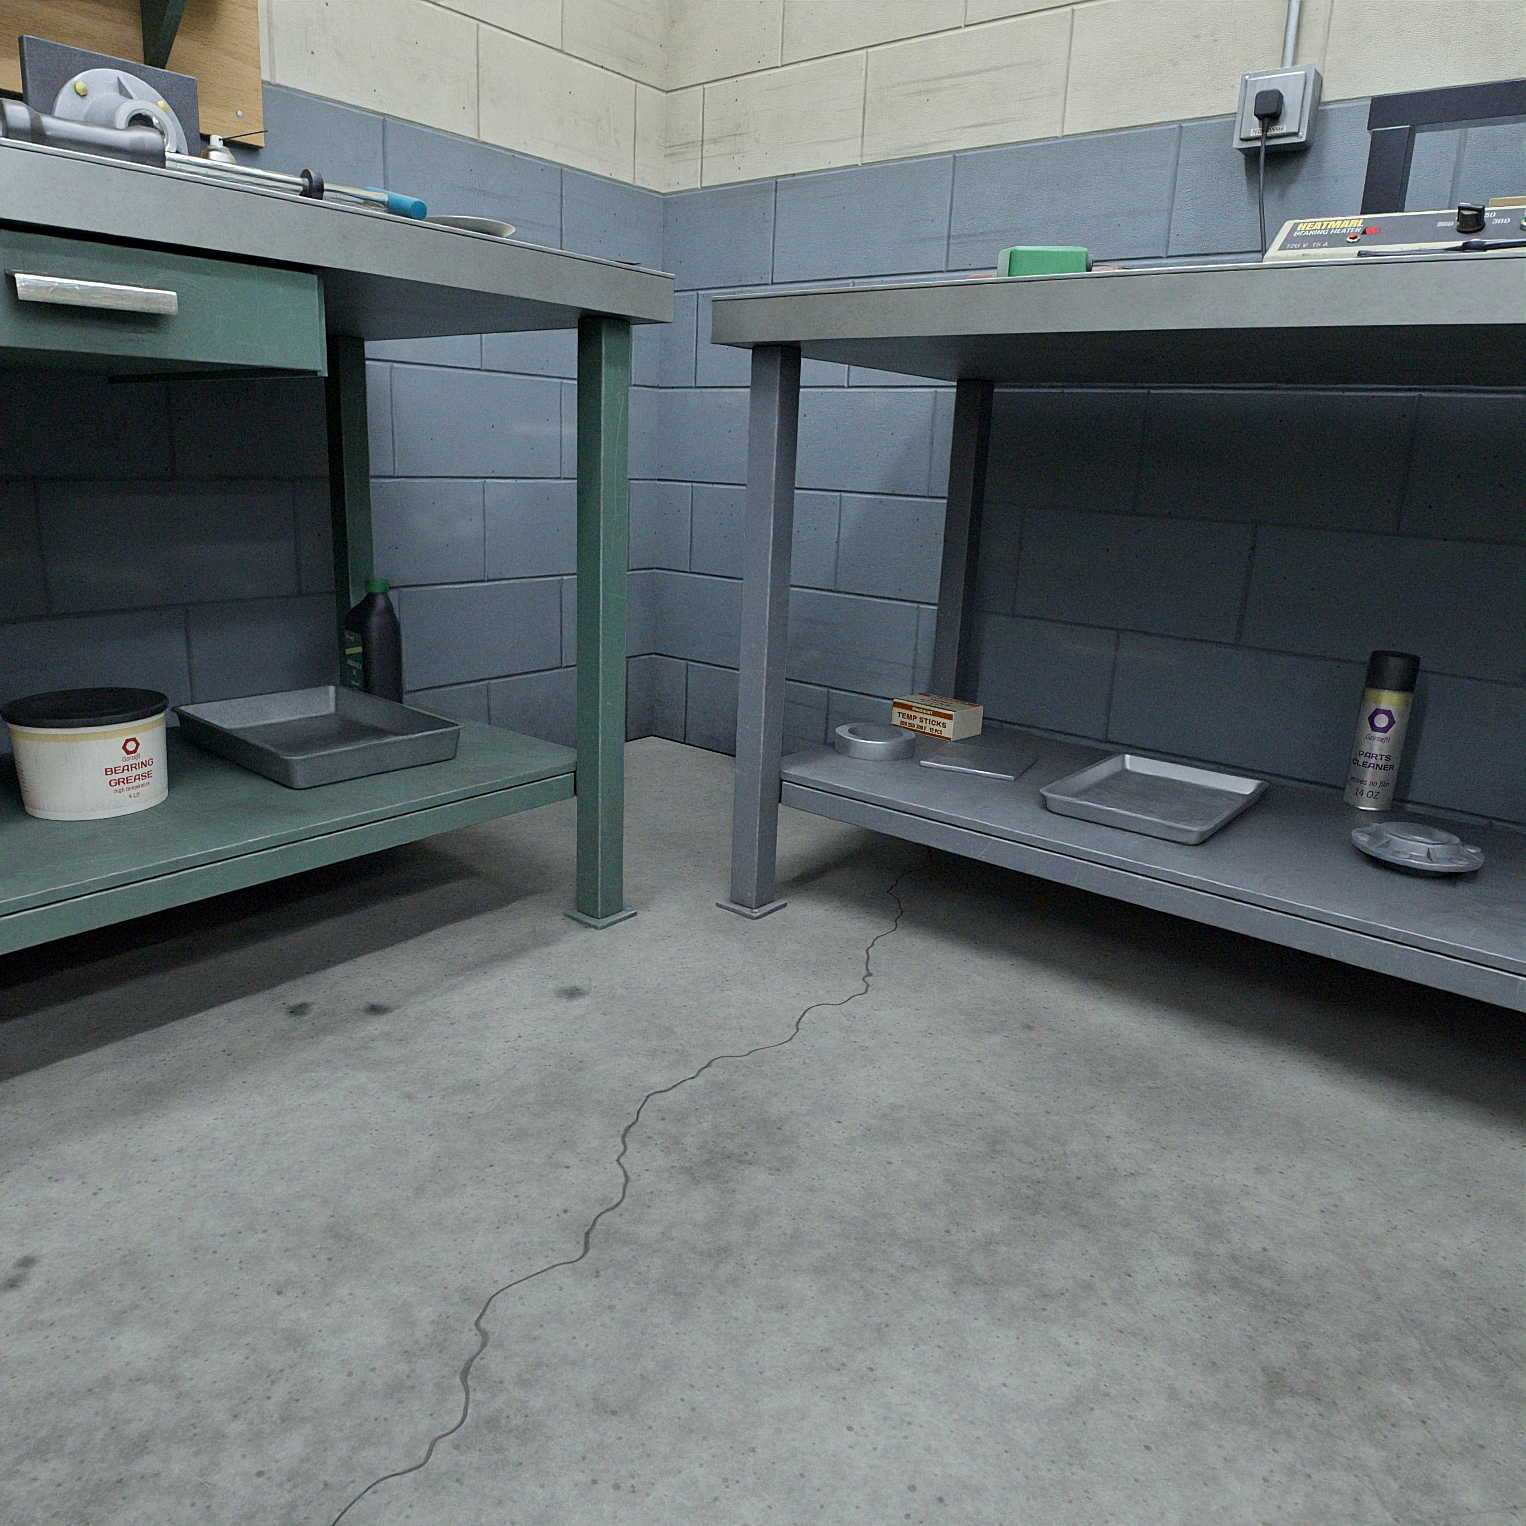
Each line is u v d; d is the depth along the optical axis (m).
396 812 1.377
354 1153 1.082
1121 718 1.967
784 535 1.560
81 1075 1.188
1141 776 1.706
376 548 2.034
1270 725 1.808
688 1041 1.321
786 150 2.179
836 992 1.458
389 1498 0.723
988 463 2.036
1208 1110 1.217
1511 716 1.590
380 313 1.463
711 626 2.537
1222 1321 0.909
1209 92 1.685
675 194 2.373
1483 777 1.627
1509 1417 0.816
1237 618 1.810
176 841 1.218
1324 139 1.600
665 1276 0.939
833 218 2.142
